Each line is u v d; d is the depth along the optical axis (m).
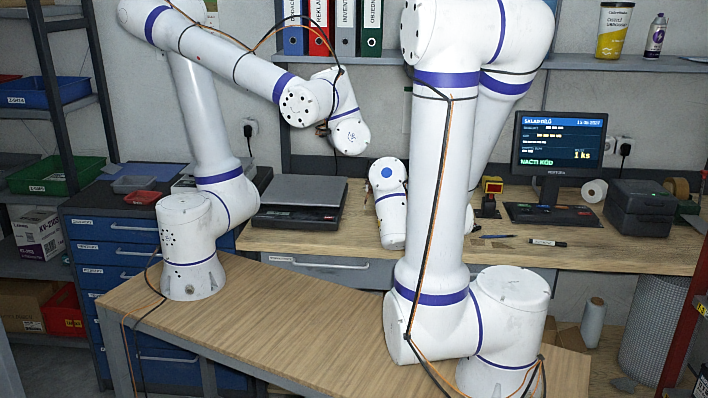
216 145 1.578
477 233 1.847
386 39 2.139
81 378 2.392
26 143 2.493
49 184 2.148
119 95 2.350
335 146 1.347
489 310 1.057
